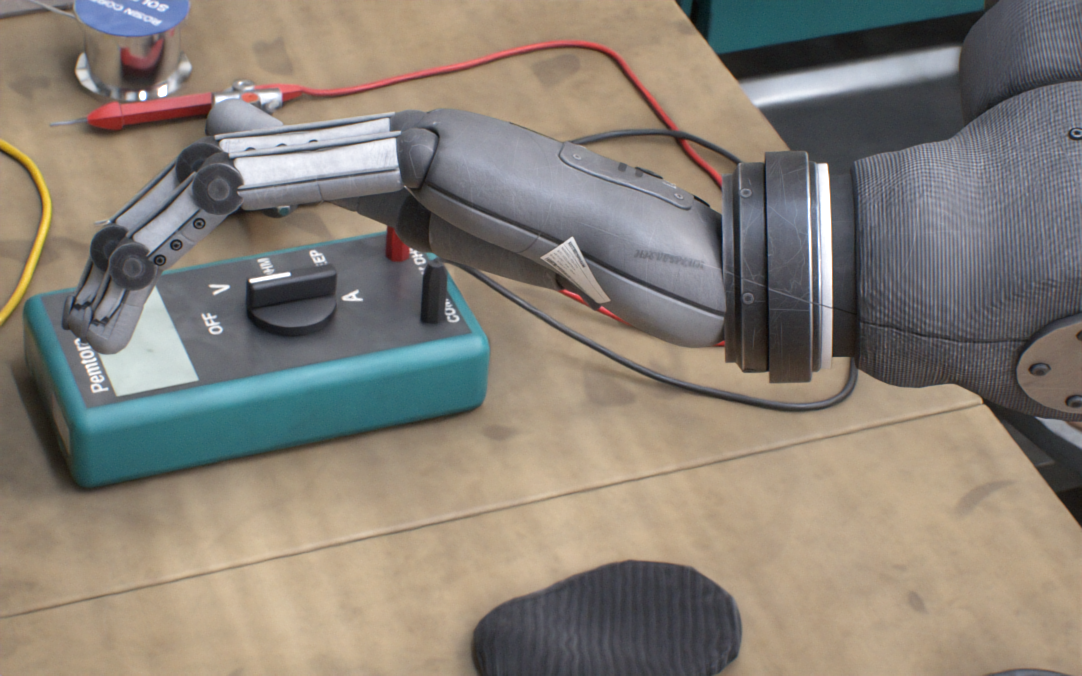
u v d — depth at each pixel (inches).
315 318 46.41
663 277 30.84
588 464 46.86
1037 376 31.05
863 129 98.56
